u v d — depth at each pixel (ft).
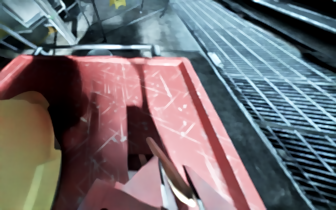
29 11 3.242
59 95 0.816
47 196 0.363
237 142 1.723
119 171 0.453
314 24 2.670
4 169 0.318
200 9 4.993
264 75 2.517
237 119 1.921
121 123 0.582
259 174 1.465
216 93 2.298
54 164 0.429
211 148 0.435
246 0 4.234
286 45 2.717
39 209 0.332
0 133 0.378
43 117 0.577
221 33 3.540
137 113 0.600
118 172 0.451
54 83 0.922
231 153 0.371
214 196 0.180
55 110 0.732
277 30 3.044
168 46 3.671
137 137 0.522
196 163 0.420
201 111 0.504
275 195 1.332
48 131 0.522
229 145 0.386
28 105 0.608
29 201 0.323
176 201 0.370
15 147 0.372
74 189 0.445
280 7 3.674
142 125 0.553
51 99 0.807
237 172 0.341
